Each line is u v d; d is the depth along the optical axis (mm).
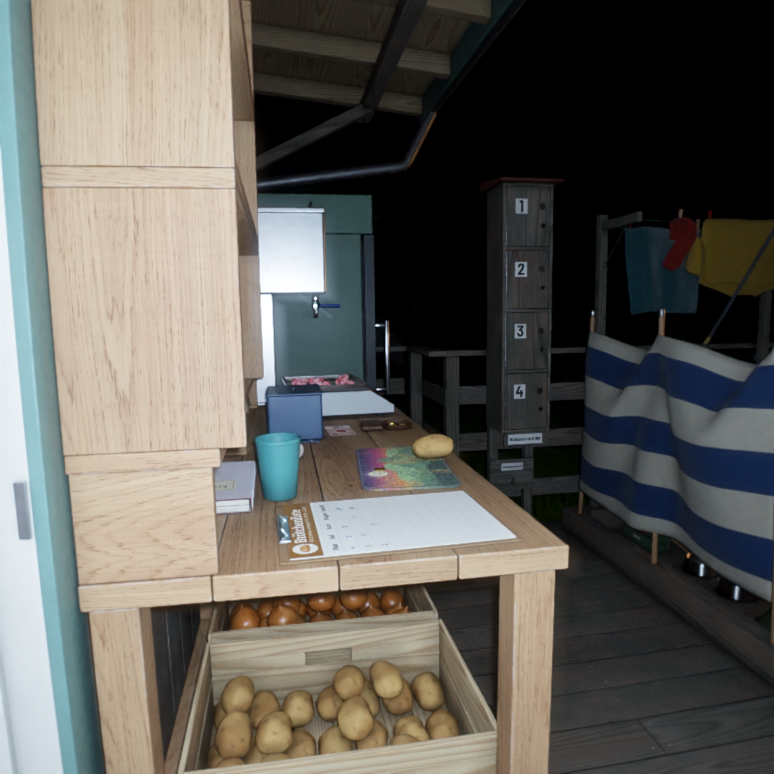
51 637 605
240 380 657
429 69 2928
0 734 596
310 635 1118
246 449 1274
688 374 2151
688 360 2167
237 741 917
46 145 594
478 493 977
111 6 588
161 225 623
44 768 621
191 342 643
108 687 676
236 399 659
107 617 666
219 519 871
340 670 1093
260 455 944
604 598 2436
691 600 2196
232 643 1094
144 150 611
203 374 649
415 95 3510
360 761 807
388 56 2631
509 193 2760
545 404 2922
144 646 688
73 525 650
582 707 1760
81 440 636
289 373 2313
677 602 2278
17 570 591
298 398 1386
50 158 596
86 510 649
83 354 625
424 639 1160
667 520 2421
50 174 598
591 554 2882
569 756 1563
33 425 577
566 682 1885
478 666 1985
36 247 585
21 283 559
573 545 2999
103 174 607
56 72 587
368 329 2344
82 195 606
